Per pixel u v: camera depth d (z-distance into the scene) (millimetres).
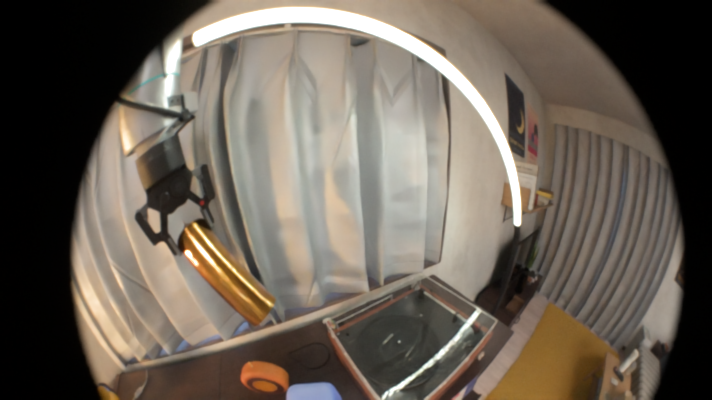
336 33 232
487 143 696
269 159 355
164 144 74
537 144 1053
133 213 151
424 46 151
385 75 371
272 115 299
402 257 702
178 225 265
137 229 174
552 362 941
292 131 328
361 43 294
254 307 243
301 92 316
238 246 360
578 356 851
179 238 163
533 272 1486
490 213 959
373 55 312
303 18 71
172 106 53
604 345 749
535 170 716
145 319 223
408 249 688
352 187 460
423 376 303
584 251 1099
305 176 439
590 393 440
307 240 479
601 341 809
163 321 295
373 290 716
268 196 398
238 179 315
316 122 378
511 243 1405
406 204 605
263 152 342
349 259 572
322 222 522
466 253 981
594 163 708
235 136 273
